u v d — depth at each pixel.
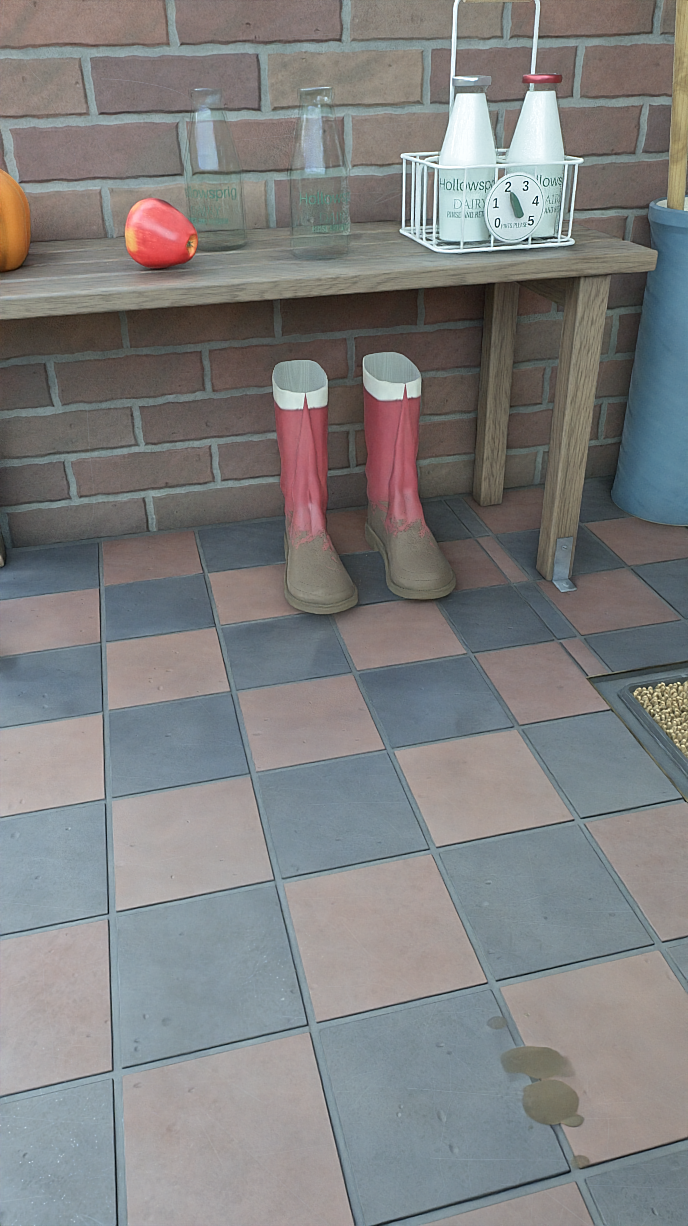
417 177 1.094
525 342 1.461
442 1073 0.678
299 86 1.199
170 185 1.222
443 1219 0.594
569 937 0.781
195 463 1.432
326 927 0.795
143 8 1.116
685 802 0.917
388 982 0.746
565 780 0.948
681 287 1.279
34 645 1.187
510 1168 0.620
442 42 1.213
